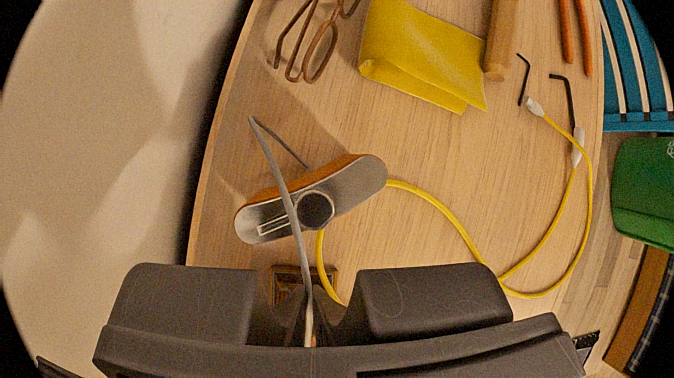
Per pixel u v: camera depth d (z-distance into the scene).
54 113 0.080
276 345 0.052
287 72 0.228
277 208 0.176
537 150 0.293
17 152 0.062
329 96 0.263
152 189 0.203
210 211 0.261
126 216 0.168
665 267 1.061
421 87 0.262
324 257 0.277
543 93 0.288
